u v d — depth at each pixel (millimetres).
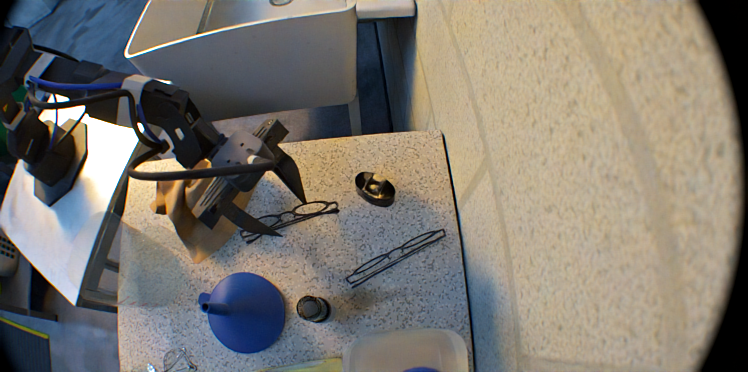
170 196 460
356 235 482
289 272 468
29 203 539
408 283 453
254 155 305
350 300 449
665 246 103
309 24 622
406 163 517
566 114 185
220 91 796
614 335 136
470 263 439
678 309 89
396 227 482
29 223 520
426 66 602
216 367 420
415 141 529
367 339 263
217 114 893
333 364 344
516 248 285
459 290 444
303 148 536
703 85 71
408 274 458
